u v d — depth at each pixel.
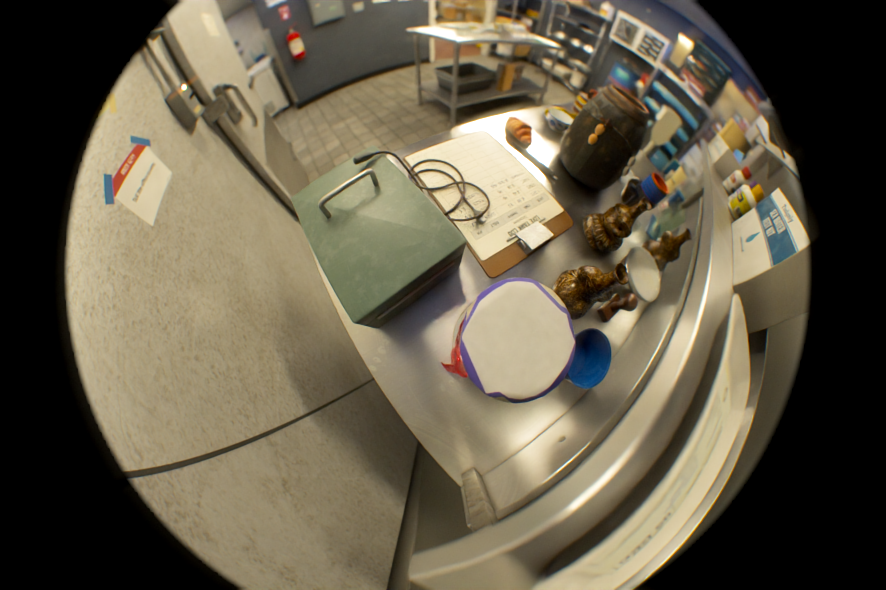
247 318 0.284
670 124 0.339
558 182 0.411
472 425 0.269
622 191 0.393
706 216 0.091
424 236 0.255
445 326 0.317
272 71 1.386
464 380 0.292
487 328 0.217
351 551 0.094
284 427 0.214
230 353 0.202
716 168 0.131
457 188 0.390
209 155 0.279
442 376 0.294
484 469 0.241
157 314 0.092
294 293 0.532
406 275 0.240
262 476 0.113
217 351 0.178
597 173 0.343
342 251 0.249
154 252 0.105
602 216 0.334
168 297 0.119
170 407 0.059
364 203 0.271
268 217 0.573
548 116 0.454
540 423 0.265
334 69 1.785
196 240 0.208
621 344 0.300
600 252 0.358
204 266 0.215
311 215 0.266
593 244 0.350
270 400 0.227
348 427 0.371
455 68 1.148
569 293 0.282
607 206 0.397
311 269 0.777
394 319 0.320
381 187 0.279
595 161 0.324
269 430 0.183
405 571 0.091
